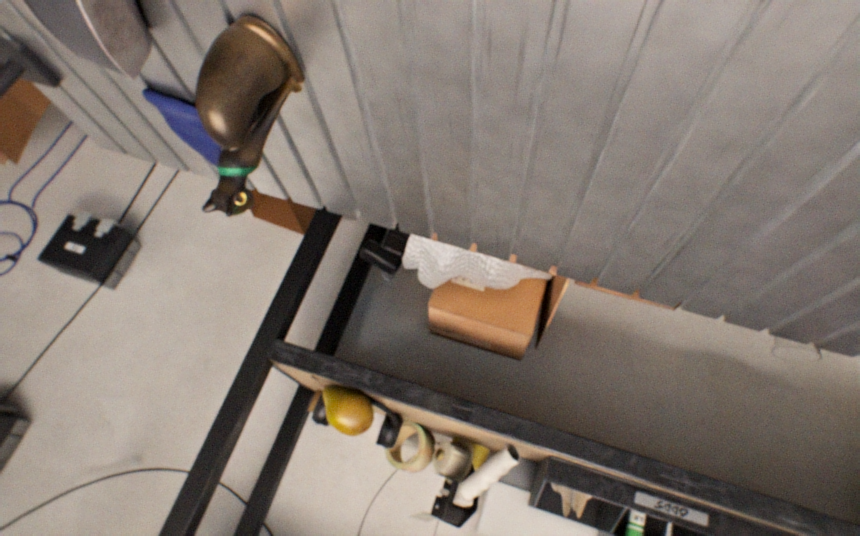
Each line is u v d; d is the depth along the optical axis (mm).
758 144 393
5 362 1280
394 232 1261
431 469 1157
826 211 418
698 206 464
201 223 1428
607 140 427
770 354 1243
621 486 823
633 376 1230
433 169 547
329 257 1376
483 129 462
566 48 356
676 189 452
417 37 389
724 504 790
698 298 618
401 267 1359
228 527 1118
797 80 322
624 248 569
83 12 376
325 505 1132
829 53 313
